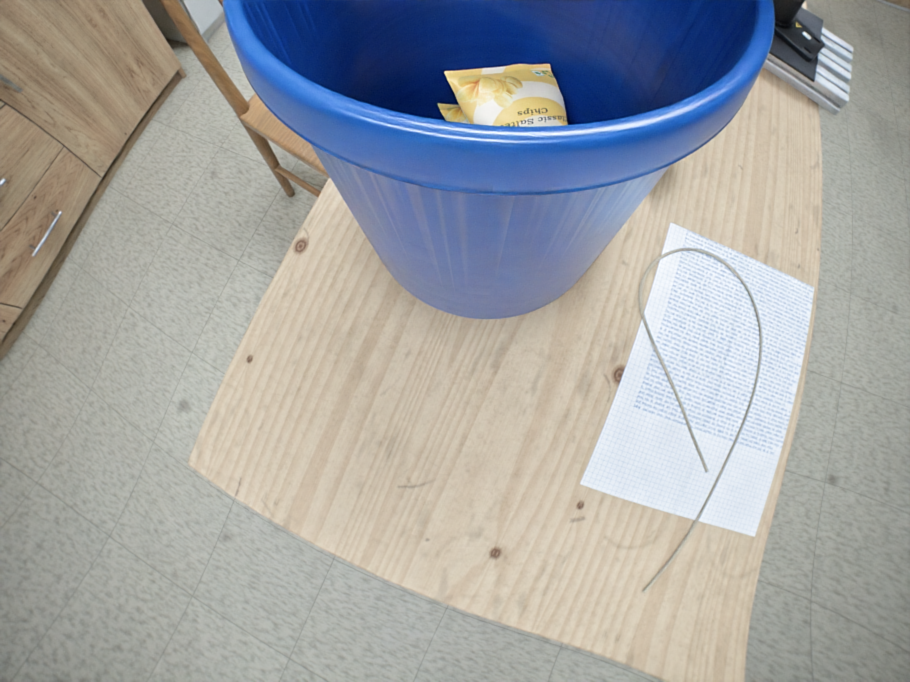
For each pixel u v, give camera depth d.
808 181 0.532
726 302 0.468
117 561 0.904
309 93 0.156
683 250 0.490
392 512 0.387
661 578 0.352
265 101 0.185
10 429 1.029
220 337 1.176
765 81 0.602
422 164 0.161
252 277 1.249
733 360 0.442
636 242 0.498
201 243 1.290
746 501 0.379
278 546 0.950
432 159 0.157
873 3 1.862
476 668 0.832
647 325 0.456
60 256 1.236
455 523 0.383
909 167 1.419
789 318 0.458
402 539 0.376
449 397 0.434
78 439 1.025
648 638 0.328
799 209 0.515
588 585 0.354
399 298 0.474
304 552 0.948
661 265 0.486
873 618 0.858
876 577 0.889
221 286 1.236
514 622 0.340
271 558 0.935
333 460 0.406
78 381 1.095
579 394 0.434
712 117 0.161
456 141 0.148
